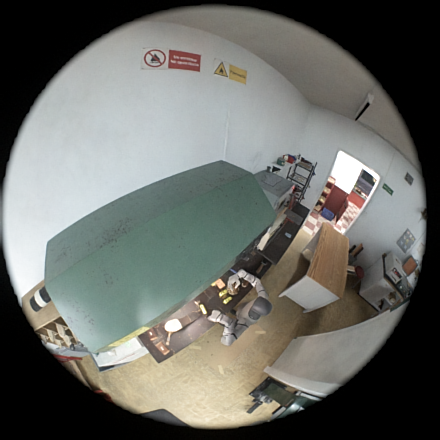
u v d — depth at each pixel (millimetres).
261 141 1169
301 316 1568
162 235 486
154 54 256
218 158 924
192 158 775
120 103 339
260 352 1226
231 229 631
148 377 812
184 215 547
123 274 383
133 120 427
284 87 893
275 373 765
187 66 384
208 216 595
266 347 1276
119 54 169
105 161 441
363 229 1696
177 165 732
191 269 500
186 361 1126
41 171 217
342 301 1580
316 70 399
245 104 770
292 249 2587
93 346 213
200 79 476
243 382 869
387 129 415
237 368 1060
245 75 590
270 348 1254
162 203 553
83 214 463
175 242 502
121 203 545
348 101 592
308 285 1331
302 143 2108
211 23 170
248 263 1400
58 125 194
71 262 299
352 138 1284
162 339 790
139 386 636
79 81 146
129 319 337
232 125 823
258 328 1514
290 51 305
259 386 769
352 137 1274
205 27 205
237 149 1005
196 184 672
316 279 1207
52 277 228
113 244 394
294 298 1619
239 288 1195
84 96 209
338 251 1472
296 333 1366
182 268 486
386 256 1175
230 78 557
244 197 723
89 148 356
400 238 881
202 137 731
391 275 846
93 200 479
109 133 387
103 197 514
